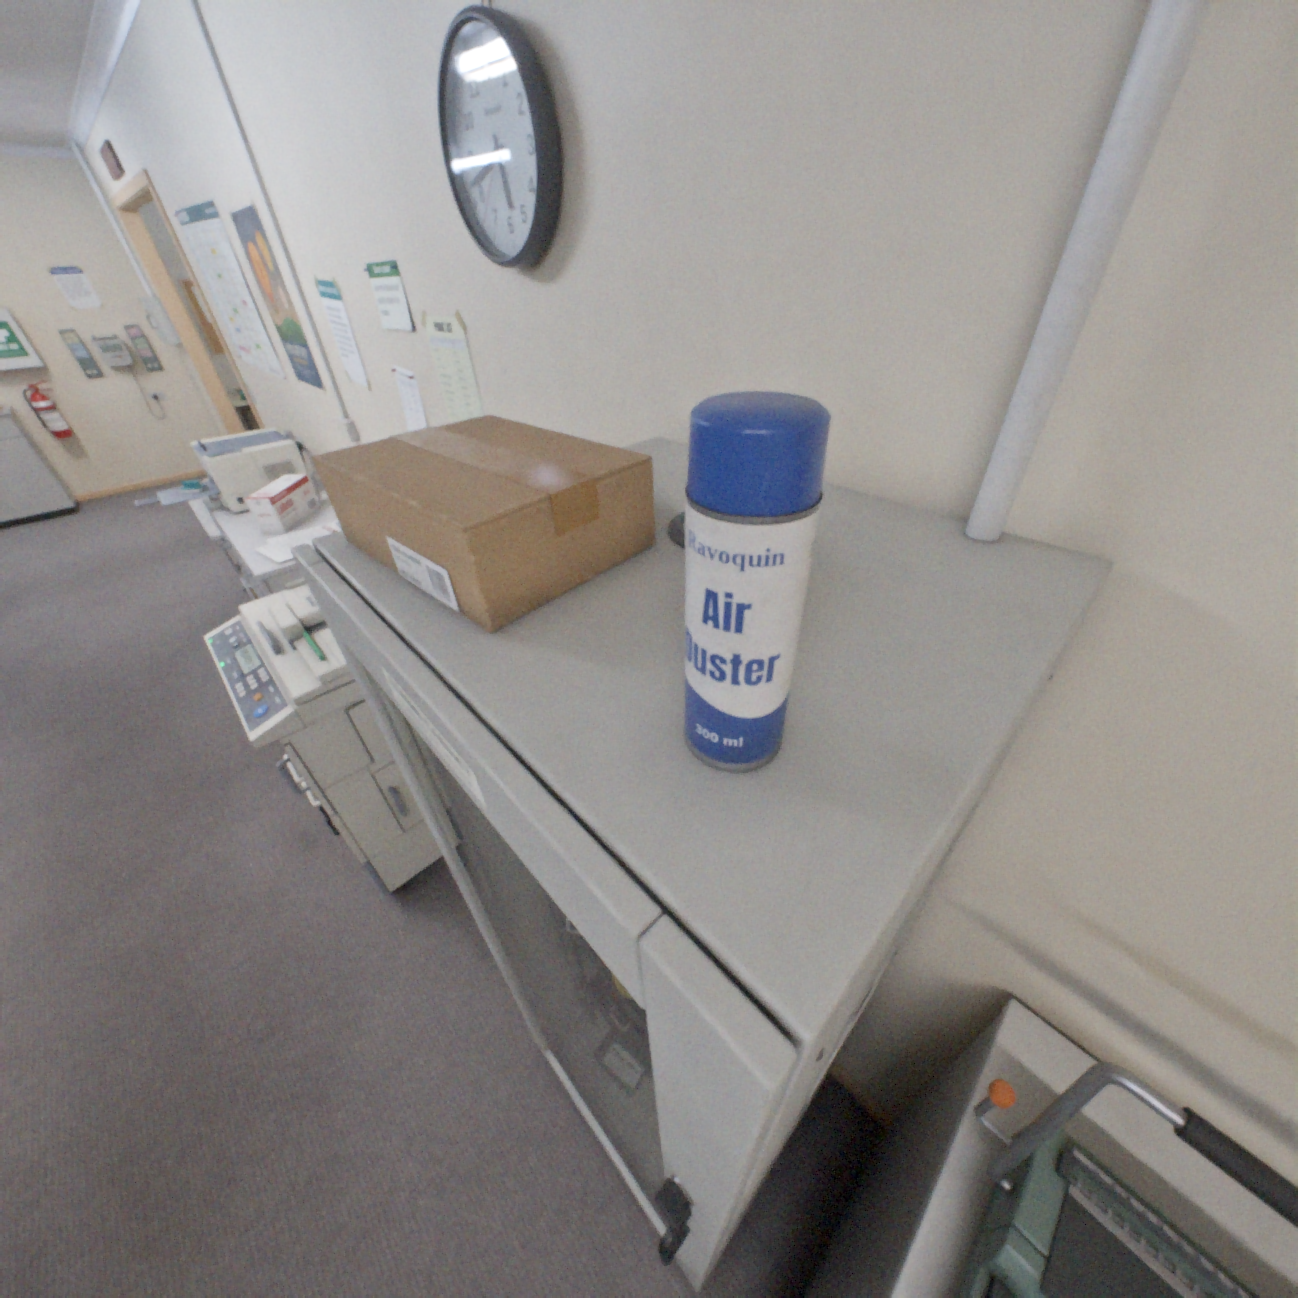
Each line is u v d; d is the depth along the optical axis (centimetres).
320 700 134.0
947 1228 62.6
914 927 94.5
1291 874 50.9
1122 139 34.8
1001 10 40.4
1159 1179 65.6
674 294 72.9
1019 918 76.8
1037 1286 52.1
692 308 71.8
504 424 56.9
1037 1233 54.5
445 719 33.4
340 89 110.5
